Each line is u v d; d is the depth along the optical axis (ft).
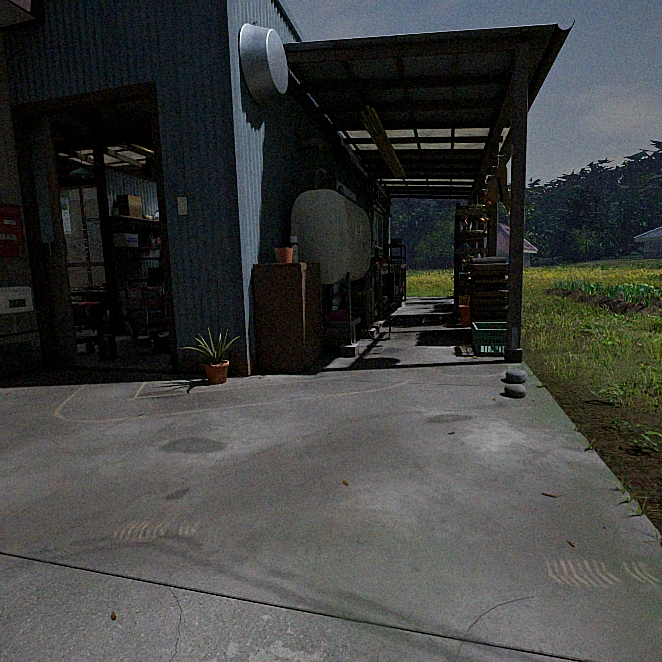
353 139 18.757
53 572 3.572
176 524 4.217
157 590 3.338
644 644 2.726
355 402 7.903
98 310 21.540
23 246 11.064
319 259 11.729
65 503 4.665
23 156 10.902
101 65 9.920
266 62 9.570
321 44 10.879
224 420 7.153
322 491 4.766
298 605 3.149
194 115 9.530
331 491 4.758
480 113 15.213
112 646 2.839
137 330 16.072
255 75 9.707
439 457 5.523
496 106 13.658
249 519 4.268
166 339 16.239
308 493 4.733
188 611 3.121
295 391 8.740
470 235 17.537
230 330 10.022
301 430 6.603
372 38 10.504
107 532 4.115
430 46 10.348
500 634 2.844
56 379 10.382
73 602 3.235
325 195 11.452
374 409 7.479
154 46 9.515
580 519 4.088
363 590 3.277
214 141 9.501
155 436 6.534
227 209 9.647
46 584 3.433
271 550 3.782
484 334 11.557
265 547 3.826
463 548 3.728
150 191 19.637
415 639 2.828
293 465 5.425
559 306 22.297
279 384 9.316
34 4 9.812
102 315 19.757
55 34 10.129
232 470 5.337
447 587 3.280
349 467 5.321
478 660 2.660
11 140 10.726
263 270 10.127
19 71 10.548
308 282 10.480
